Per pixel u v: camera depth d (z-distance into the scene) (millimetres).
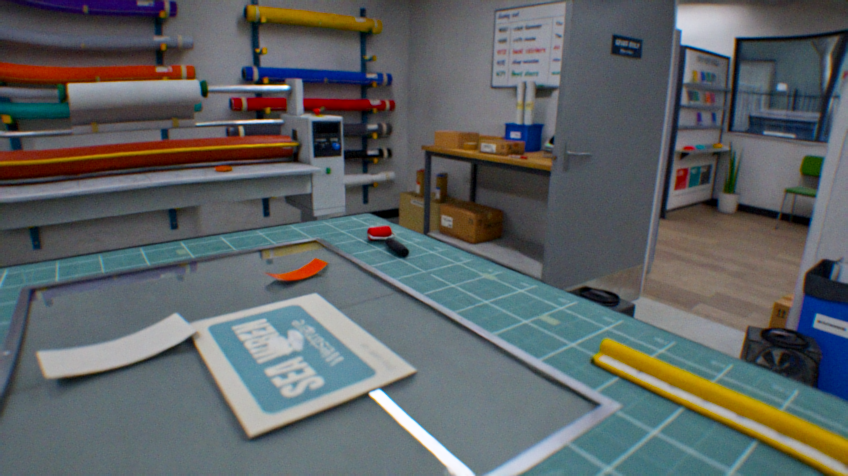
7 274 996
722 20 5611
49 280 972
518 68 3701
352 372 689
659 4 2601
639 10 2504
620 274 2970
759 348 2019
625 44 2488
